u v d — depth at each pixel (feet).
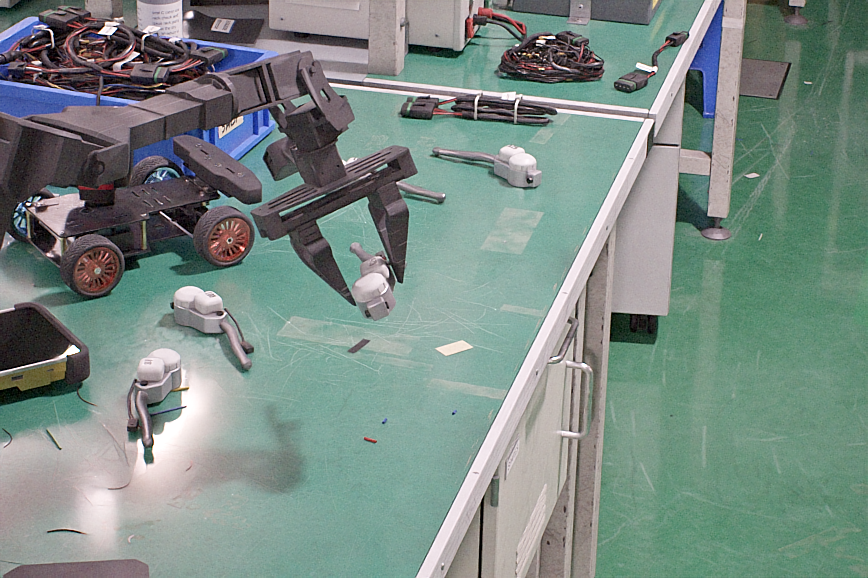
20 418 7.044
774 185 15.752
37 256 8.127
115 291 7.884
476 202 8.684
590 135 9.351
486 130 9.368
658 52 10.254
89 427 7.005
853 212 15.361
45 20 9.030
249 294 7.893
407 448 6.943
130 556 6.344
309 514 6.576
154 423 7.040
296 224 6.605
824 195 15.615
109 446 6.902
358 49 10.236
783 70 17.878
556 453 9.333
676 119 12.777
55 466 6.783
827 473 12.142
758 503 11.837
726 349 13.442
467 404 7.210
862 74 17.861
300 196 6.629
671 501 11.831
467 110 9.508
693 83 17.565
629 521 11.637
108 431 6.986
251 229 8.075
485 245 8.324
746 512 11.751
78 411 7.095
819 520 11.700
